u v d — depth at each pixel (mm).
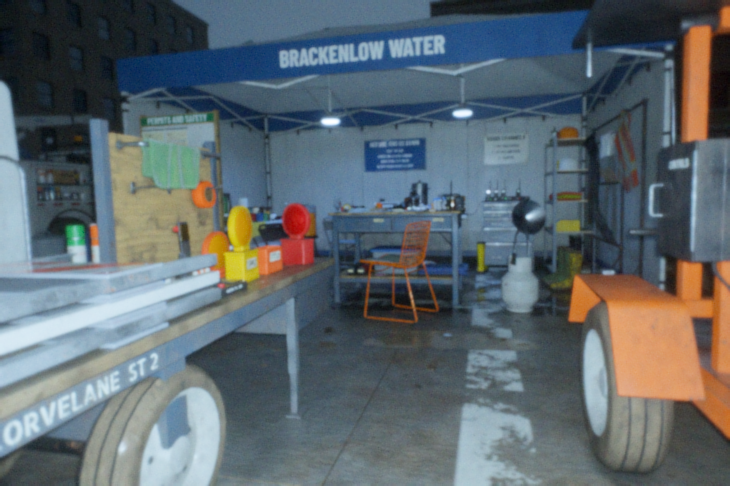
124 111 4521
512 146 6697
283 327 2314
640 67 4228
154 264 1304
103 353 1115
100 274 1145
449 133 6884
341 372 2788
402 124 7022
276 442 2005
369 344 3299
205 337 1489
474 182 6865
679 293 1846
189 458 1528
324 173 7359
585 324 1951
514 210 4280
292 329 2216
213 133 4368
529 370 2748
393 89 6602
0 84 1631
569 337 3352
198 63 4292
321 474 1765
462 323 3783
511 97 6659
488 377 2658
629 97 4502
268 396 2474
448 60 3803
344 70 3997
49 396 958
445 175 6954
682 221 1434
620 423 1524
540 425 2096
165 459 1377
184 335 1386
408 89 6581
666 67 3479
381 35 3904
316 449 1941
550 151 6601
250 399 2442
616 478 1697
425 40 3819
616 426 1537
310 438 2031
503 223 6311
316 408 2319
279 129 7474
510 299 4064
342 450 1940
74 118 7874
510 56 3694
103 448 1214
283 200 7552
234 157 6567
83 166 7299
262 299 1872
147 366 1233
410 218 4384
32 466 1866
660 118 3722
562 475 1722
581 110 6477
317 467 1812
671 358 1400
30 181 6422
